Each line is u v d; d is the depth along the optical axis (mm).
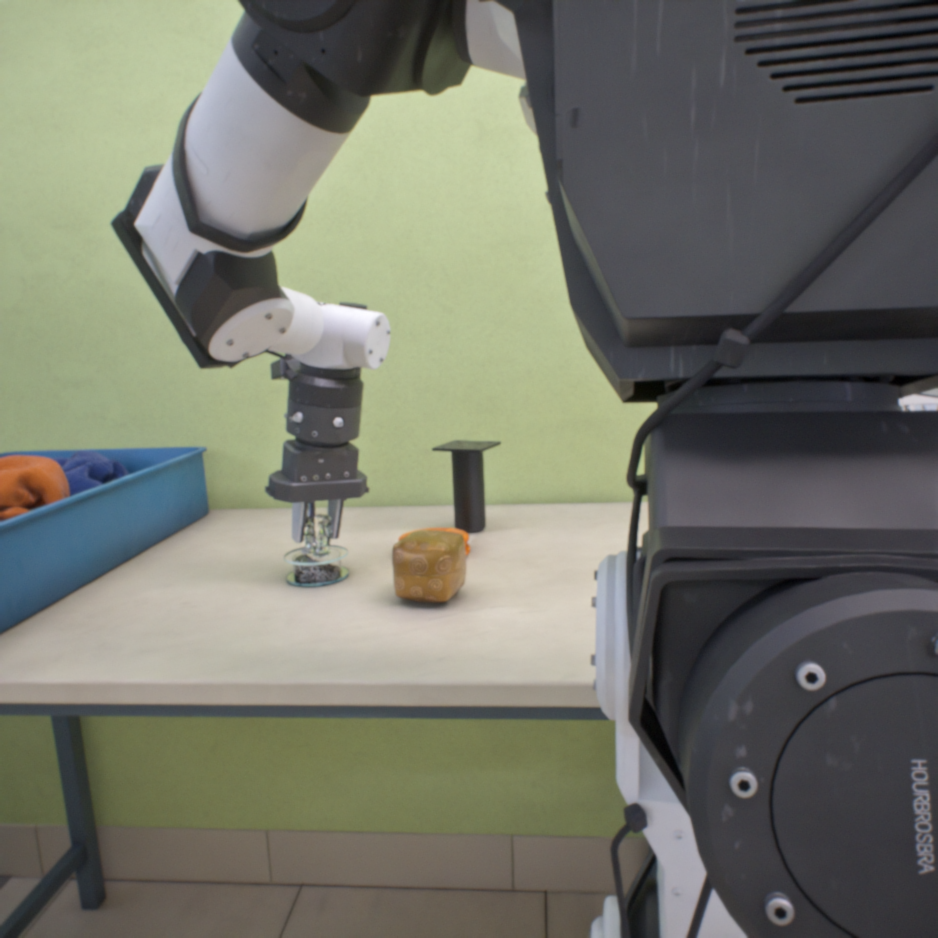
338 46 383
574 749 1432
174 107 1263
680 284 263
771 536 242
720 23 240
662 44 245
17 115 1286
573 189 262
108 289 1332
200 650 755
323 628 799
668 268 262
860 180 244
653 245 261
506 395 1311
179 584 960
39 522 879
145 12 1237
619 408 1300
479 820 1479
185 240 522
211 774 1508
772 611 213
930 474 260
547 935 1382
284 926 1426
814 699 192
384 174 1256
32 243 1328
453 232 1265
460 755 1455
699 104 247
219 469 1381
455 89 1221
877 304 252
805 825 193
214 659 732
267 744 1484
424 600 845
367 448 1350
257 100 454
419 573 829
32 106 1281
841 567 222
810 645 192
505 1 349
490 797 1467
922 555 223
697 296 263
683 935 473
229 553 1090
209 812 1526
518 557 1019
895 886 188
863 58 235
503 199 1248
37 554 874
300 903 1481
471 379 1311
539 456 1328
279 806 1510
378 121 1241
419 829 1494
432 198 1257
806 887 193
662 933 487
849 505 255
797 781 193
